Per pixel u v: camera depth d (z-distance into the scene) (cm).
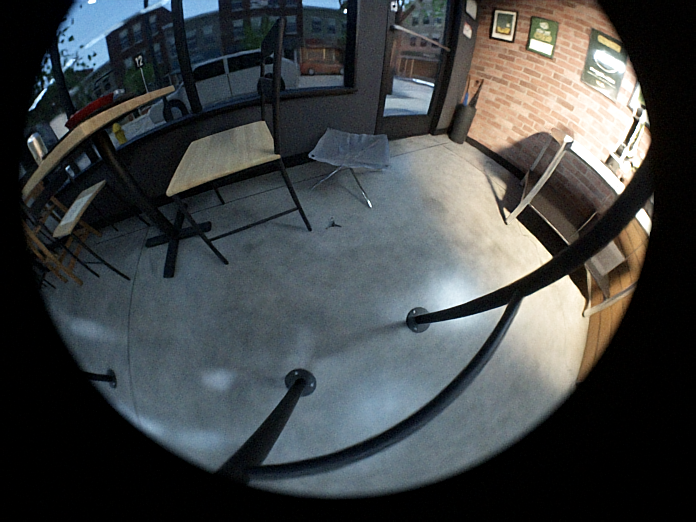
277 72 32.6
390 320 45.7
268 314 46.3
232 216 81.5
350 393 25.0
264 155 46.0
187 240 65.1
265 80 44.2
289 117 95.8
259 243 70.5
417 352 34.4
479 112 145.2
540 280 9.7
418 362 31.3
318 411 19.3
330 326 44.8
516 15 47.6
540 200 60.1
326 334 42.4
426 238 73.6
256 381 25.3
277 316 46.2
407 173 116.3
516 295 12.5
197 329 34.3
